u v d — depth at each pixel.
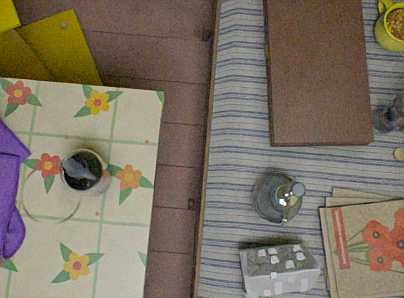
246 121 1.188
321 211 1.129
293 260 1.006
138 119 0.876
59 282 0.823
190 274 1.556
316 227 1.146
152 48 1.690
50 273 0.825
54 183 0.852
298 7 1.186
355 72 1.159
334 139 1.128
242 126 1.186
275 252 1.034
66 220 0.841
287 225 1.145
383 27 1.175
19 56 1.303
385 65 1.222
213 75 1.302
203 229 1.182
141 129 0.873
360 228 1.119
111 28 1.700
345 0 1.192
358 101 1.146
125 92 0.885
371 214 1.125
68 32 1.679
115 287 0.823
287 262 0.993
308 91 1.148
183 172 1.615
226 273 1.122
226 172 1.165
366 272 1.101
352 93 1.149
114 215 0.845
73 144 0.865
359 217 1.123
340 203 1.141
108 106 0.879
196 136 1.638
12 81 0.884
